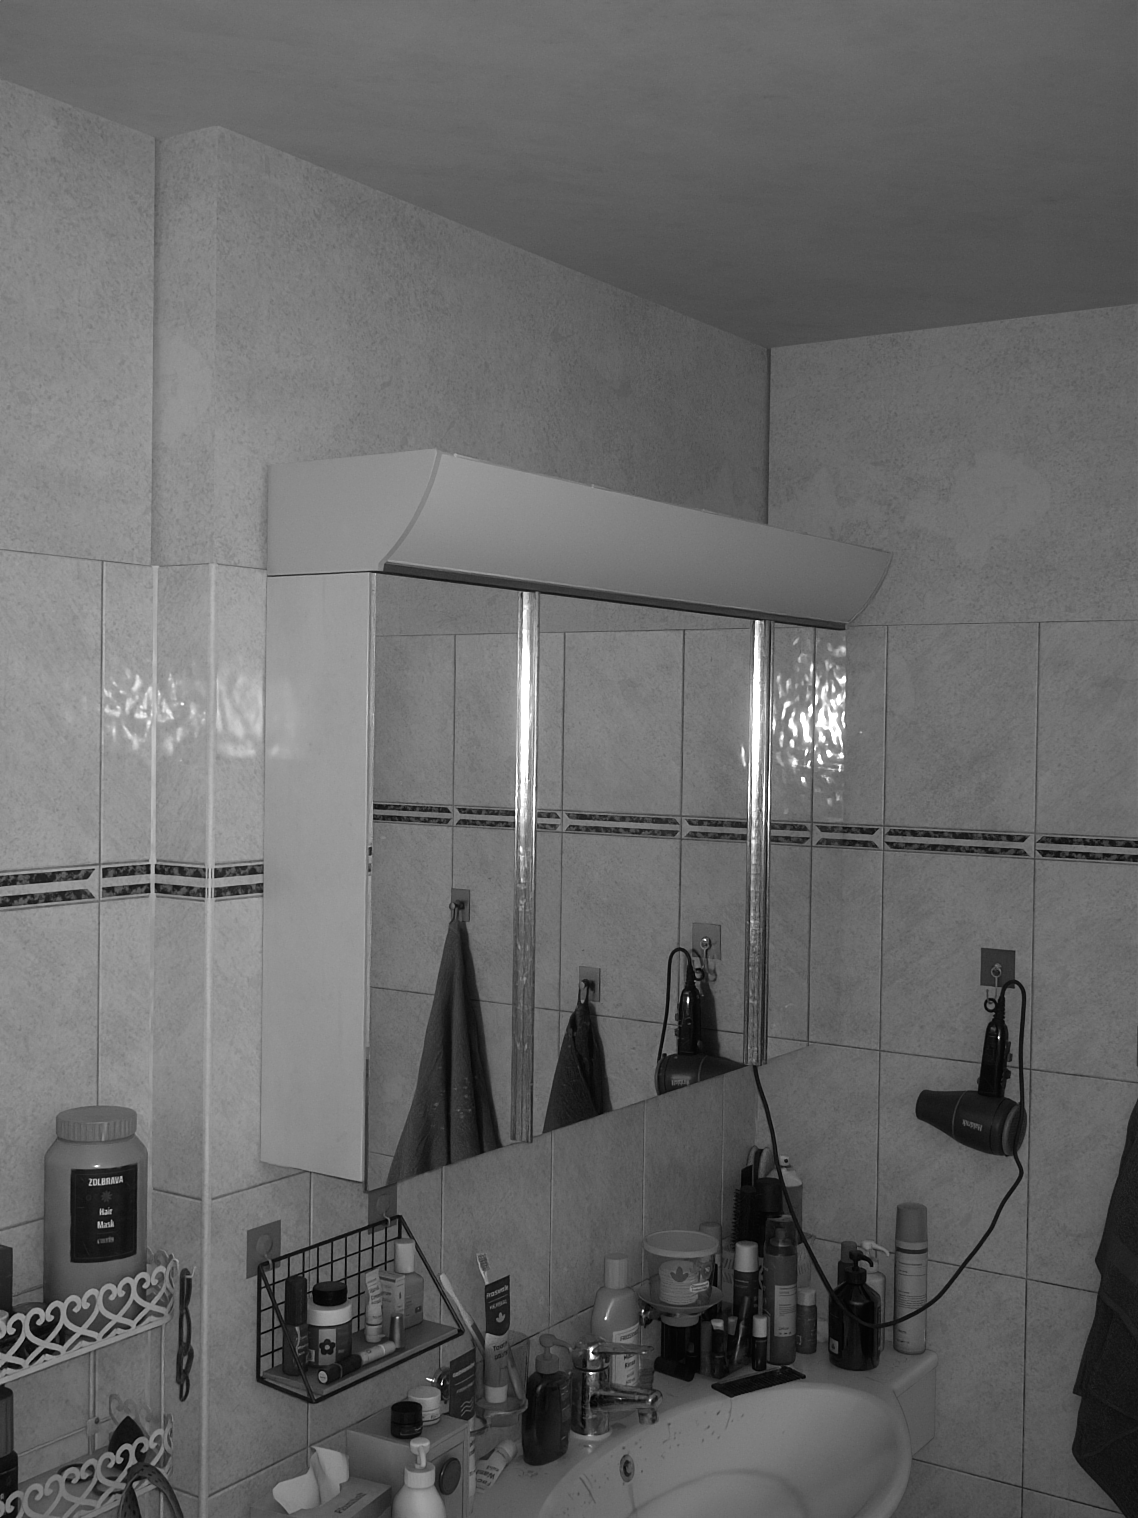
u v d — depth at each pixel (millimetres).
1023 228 2240
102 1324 1766
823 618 2775
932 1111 2734
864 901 2871
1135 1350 2552
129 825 1919
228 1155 1933
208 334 1905
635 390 2622
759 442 2957
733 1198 2924
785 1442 2570
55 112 1823
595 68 1715
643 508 2184
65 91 1799
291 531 1939
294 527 1936
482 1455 2345
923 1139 2817
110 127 1885
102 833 1888
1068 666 2679
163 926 1940
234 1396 1949
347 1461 1993
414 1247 2128
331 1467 1975
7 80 1771
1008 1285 2740
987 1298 2759
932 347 2806
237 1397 1953
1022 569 2726
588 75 1734
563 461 2466
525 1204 2416
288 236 1990
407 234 2167
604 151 1963
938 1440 2806
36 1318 1737
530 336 2392
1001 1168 2744
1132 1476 2591
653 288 2575
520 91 1781
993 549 2752
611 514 2132
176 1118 1931
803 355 2933
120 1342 1925
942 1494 2803
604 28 1617
